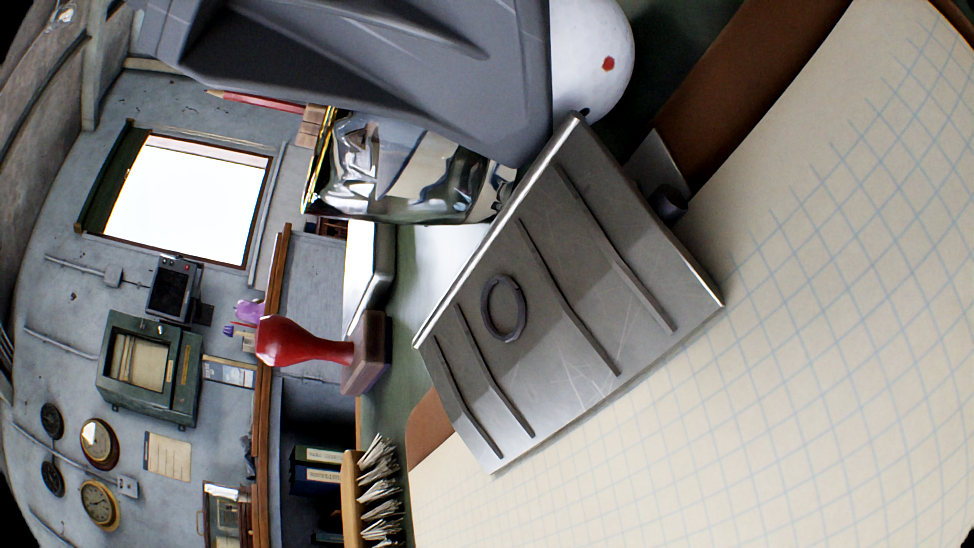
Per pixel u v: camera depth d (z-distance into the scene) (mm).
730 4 84
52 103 1274
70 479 1022
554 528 97
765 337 64
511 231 103
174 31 54
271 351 231
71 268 1490
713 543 61
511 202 101
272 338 231
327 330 1531
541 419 105
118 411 1354
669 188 82
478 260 113
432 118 97
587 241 88
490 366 113
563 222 92
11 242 1116
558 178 90
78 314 1426
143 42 55
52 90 1217
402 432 211
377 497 213
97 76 1633
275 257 1569
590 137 85
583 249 88
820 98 59
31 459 882
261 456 1186
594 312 88
